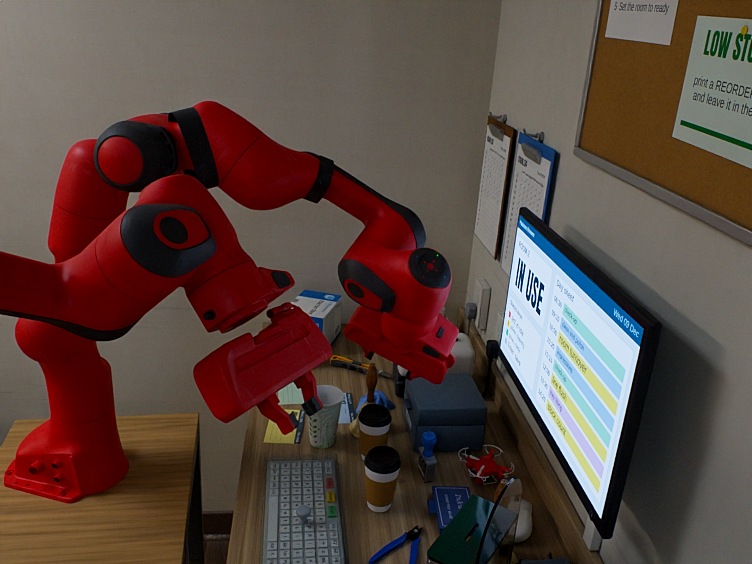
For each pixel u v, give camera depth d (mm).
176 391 1960
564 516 1159
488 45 1710
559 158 1273
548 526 1200
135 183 958
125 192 1063
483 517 965
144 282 676
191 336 1903
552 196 1304
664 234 898
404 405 1481
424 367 1168
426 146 1785
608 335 847
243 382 712
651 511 911
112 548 1090
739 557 721
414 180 1815
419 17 1666
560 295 1006
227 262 756
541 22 1389
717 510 765
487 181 1713
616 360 825
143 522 1153
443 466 1341
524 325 1163
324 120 1729
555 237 1040
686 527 826
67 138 1670
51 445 1184
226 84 1670
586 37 1163
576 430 938
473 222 1879
